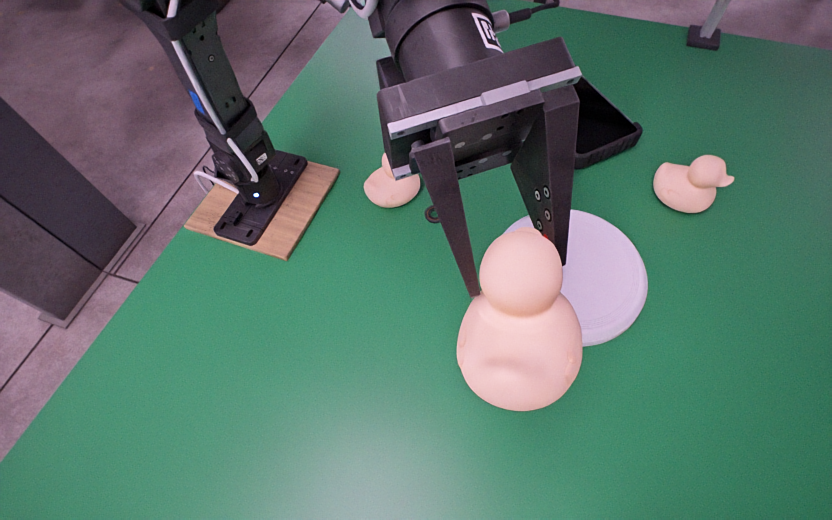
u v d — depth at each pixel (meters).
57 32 2.355
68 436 0.569
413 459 0.539
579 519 0.501
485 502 0.513
